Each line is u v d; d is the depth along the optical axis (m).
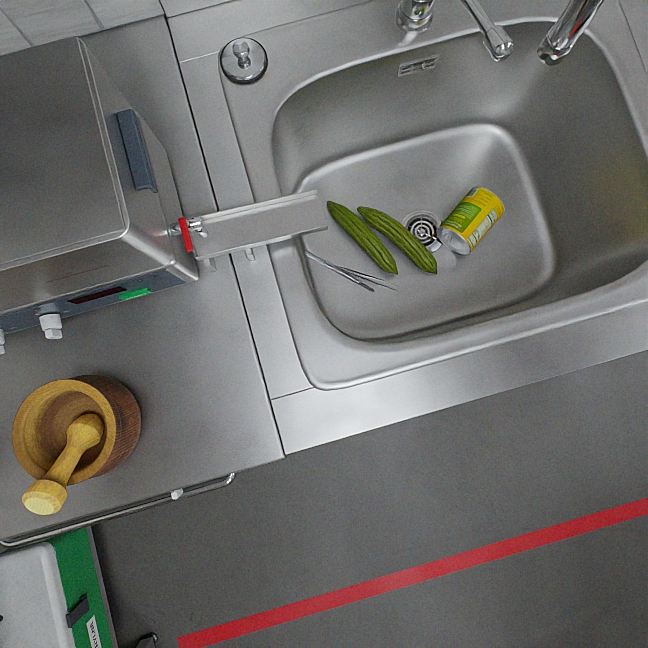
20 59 0.369
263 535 1.406
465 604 1.382
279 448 0.551
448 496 1.414
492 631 1.374
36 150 0.361
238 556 1.400
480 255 0.827
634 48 0.595
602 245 0.688
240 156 0.587
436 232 0.808
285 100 0.597
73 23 0.581
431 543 1.400
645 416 1.434
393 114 0.745
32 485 0.434
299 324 0.563
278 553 1.400
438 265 0.827
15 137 0.362
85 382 0.487
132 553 1.403
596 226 0.701
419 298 0.818
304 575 1.393
